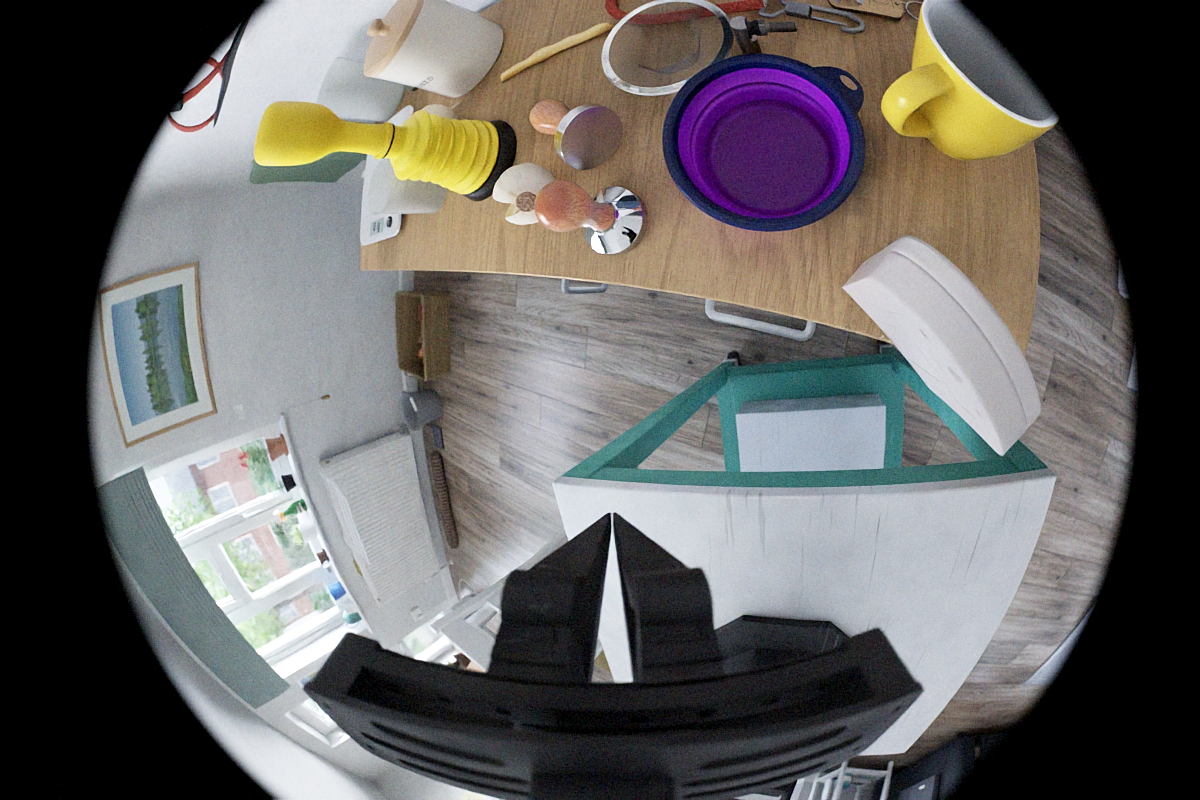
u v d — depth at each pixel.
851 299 0.202
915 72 0.071
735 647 0.287
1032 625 0.483
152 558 0.488
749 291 0.239
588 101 0.254
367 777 1.626
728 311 1.007
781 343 0.949
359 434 1.738
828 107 0.145
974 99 0.058
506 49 0.275
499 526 1.933
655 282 0.274
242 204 0.806
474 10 0.280
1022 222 0.107
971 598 0.160
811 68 0.129
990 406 0.071
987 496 0.151
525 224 0.324
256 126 0.386
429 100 0.357
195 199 0.572
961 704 0.665
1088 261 0.280
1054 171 0.272
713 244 0.243
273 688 1.015
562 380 1.397
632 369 1.225
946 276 0.076
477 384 1.688
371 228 0.465
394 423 1.948
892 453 0.661
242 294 0.961
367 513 1.730
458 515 2.179
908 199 0.159
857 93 0.122
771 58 0.138
